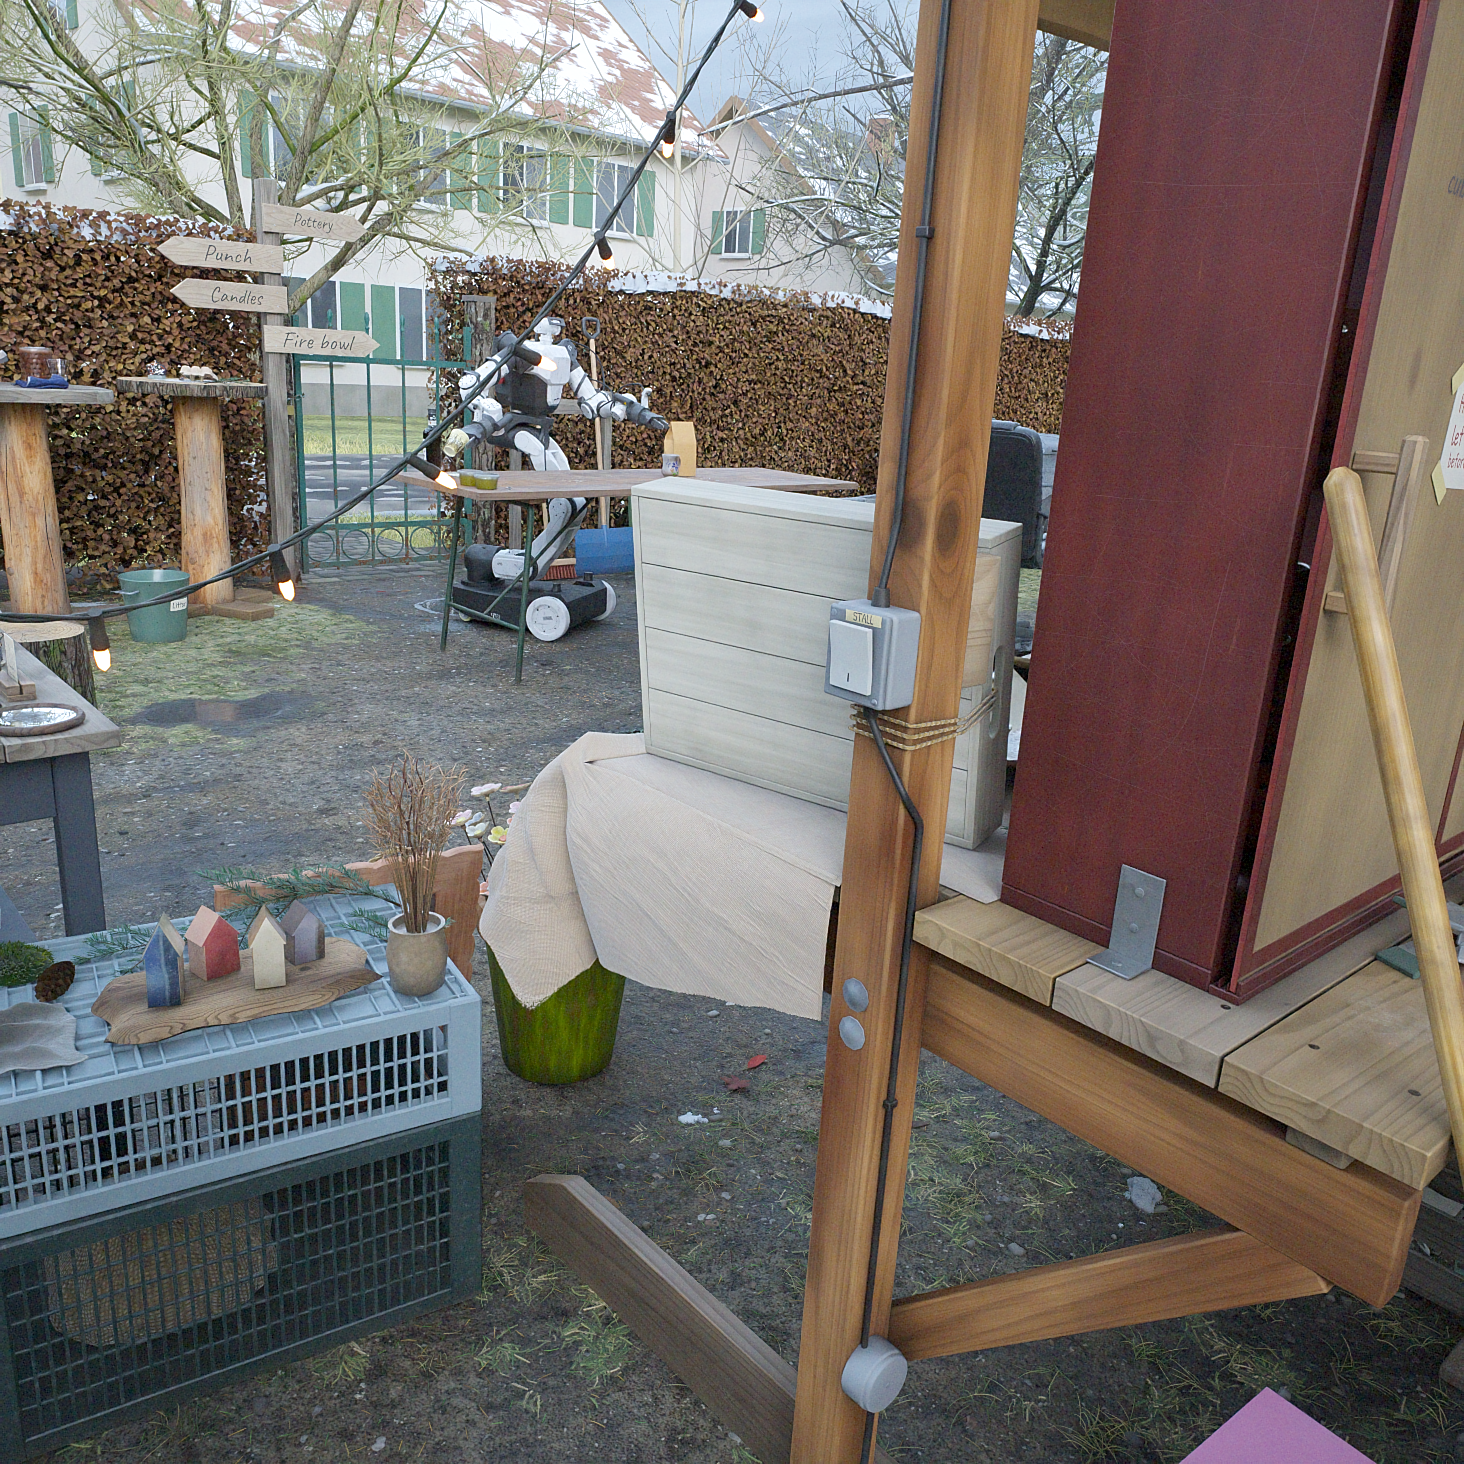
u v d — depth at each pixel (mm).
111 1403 1507
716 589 1328
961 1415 1582
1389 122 1138
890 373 1009
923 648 1033
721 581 1320
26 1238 1368
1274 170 850
